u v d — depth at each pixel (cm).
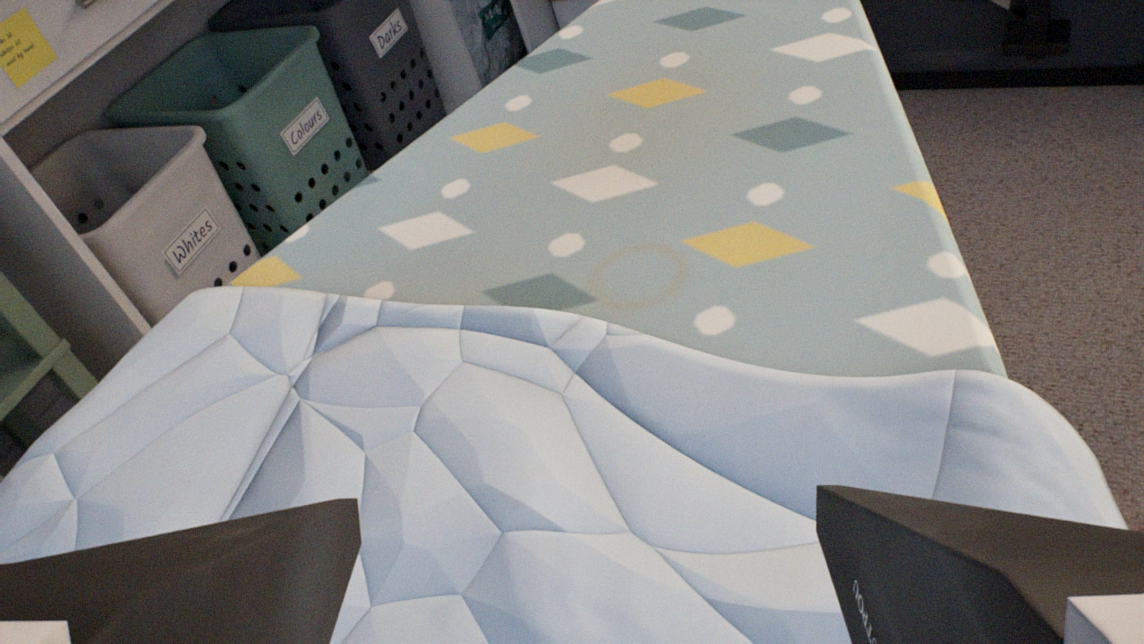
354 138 206.1
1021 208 160.2
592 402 32.4
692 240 37.5
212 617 7.2
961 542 7.1
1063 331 138.9
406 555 29.9
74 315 149.4
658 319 34.8
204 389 39.1
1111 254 147.2
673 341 33.7
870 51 44.3
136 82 184.2
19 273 146.2
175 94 187.5
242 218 183.4
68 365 134.8
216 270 161.9
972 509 8.8
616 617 26.2
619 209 40.4
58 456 37.4
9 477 37.5
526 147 46.2
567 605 26.6
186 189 154.1
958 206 164.9
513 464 31.3
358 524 11.5
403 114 205.5
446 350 36.4
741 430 29.8
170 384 39.9
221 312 42.6
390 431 34.2
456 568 28.9
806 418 29.4
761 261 35.5
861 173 37.7
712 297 34.8
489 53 233.0
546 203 42.2
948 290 31.9
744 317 33.6
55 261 138.4
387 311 39.3
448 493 31.2
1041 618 5.4
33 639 5.1
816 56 45.1
